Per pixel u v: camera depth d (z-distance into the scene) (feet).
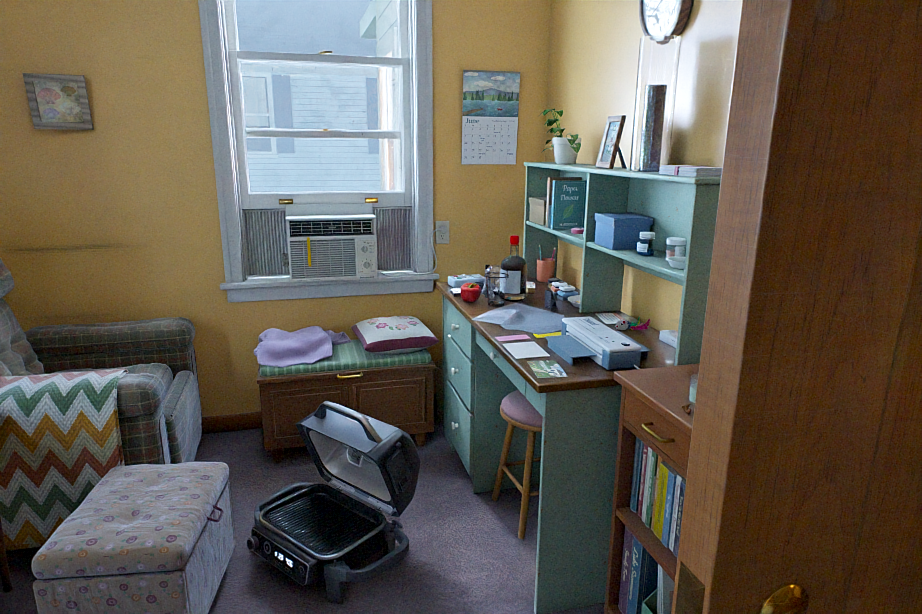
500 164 10.052
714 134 6.074
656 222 6.923
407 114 9.655
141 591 5.195
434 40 9.298
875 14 1.036
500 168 10.069
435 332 10.511
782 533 1.294
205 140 8.843
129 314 9.178
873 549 1.430
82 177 8.566
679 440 4.623
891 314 1.225
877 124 1.095
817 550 1.340
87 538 5.206
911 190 1.158
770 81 1.032
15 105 8.158
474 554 7.064
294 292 9.673
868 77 1.064
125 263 8.986
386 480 6.591
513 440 8.228
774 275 1.114
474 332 7.689
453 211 10.050
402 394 9.112
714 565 1.261
